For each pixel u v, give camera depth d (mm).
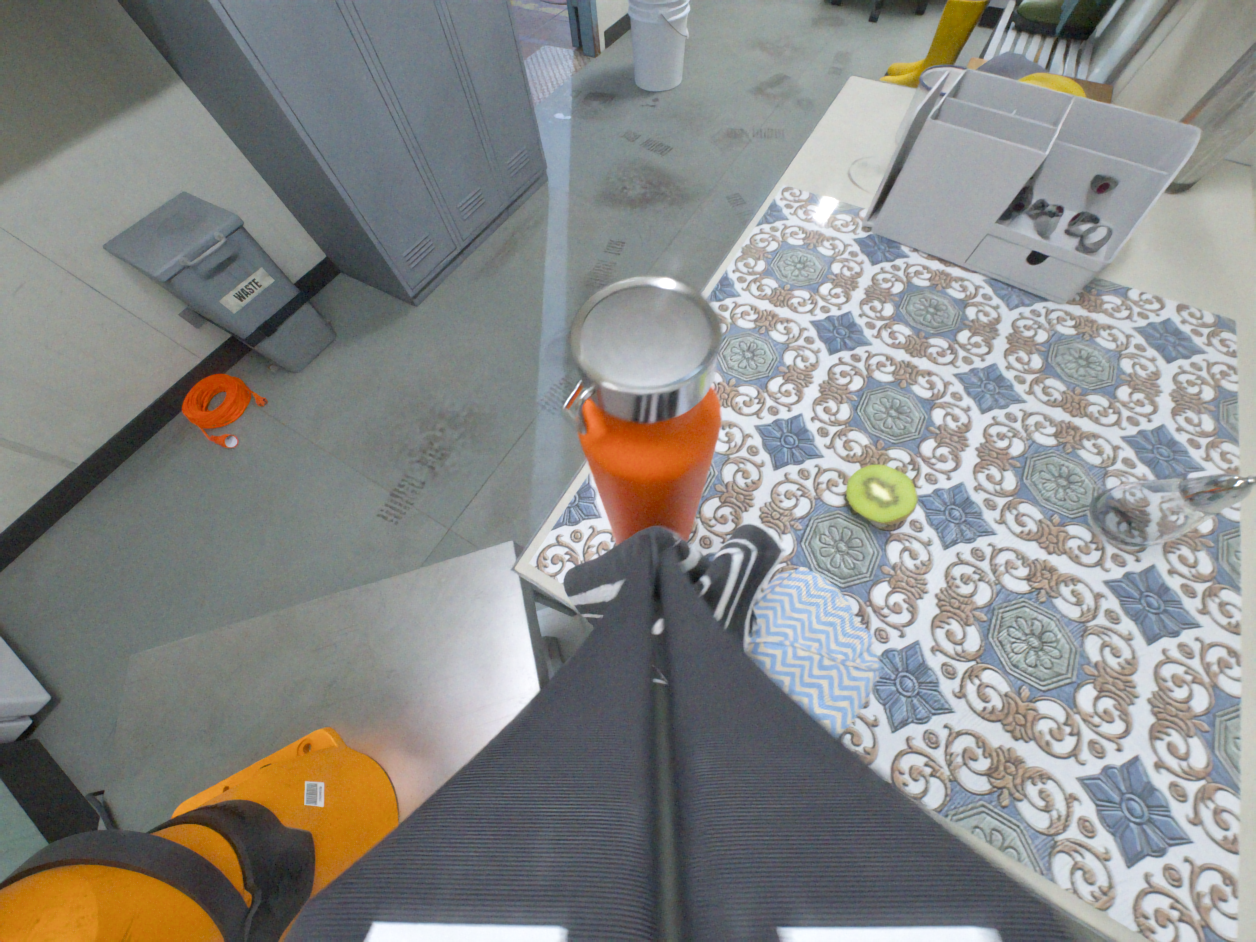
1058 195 487
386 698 416
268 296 1256
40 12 869
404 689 418
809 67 2174
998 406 435
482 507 1206
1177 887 274
